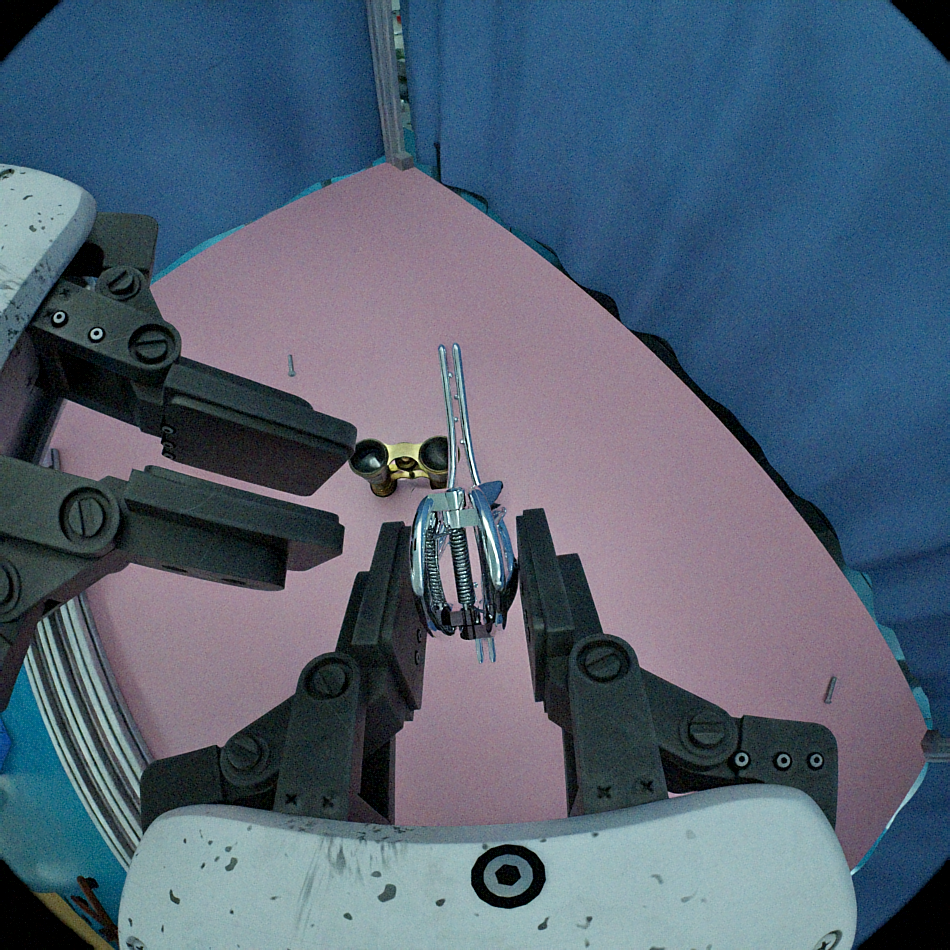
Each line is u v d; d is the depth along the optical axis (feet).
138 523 0.183
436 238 1.874
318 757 0.169
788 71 0.544
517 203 1.767
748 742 0.165
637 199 1.262
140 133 1.188
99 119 0.954
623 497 1.376
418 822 0.960
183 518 0.189
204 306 1.716
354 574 1.262
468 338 1.623
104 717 0.915
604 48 0.905
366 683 0.225
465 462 1.417
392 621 0.245
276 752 0.184
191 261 1.864
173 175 1.495
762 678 1.120
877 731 0.972
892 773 0.866
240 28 1.034
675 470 1.418
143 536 0.183
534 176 1.572
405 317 1.664
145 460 1.396
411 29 1.370
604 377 1.565
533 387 1.538
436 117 1.857
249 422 0.227
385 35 1.411
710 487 1.394
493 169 1.764
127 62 0.823
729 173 0.905
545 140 1.377
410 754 1.049
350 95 1.699
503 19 1.066
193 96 1.194
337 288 1.736
